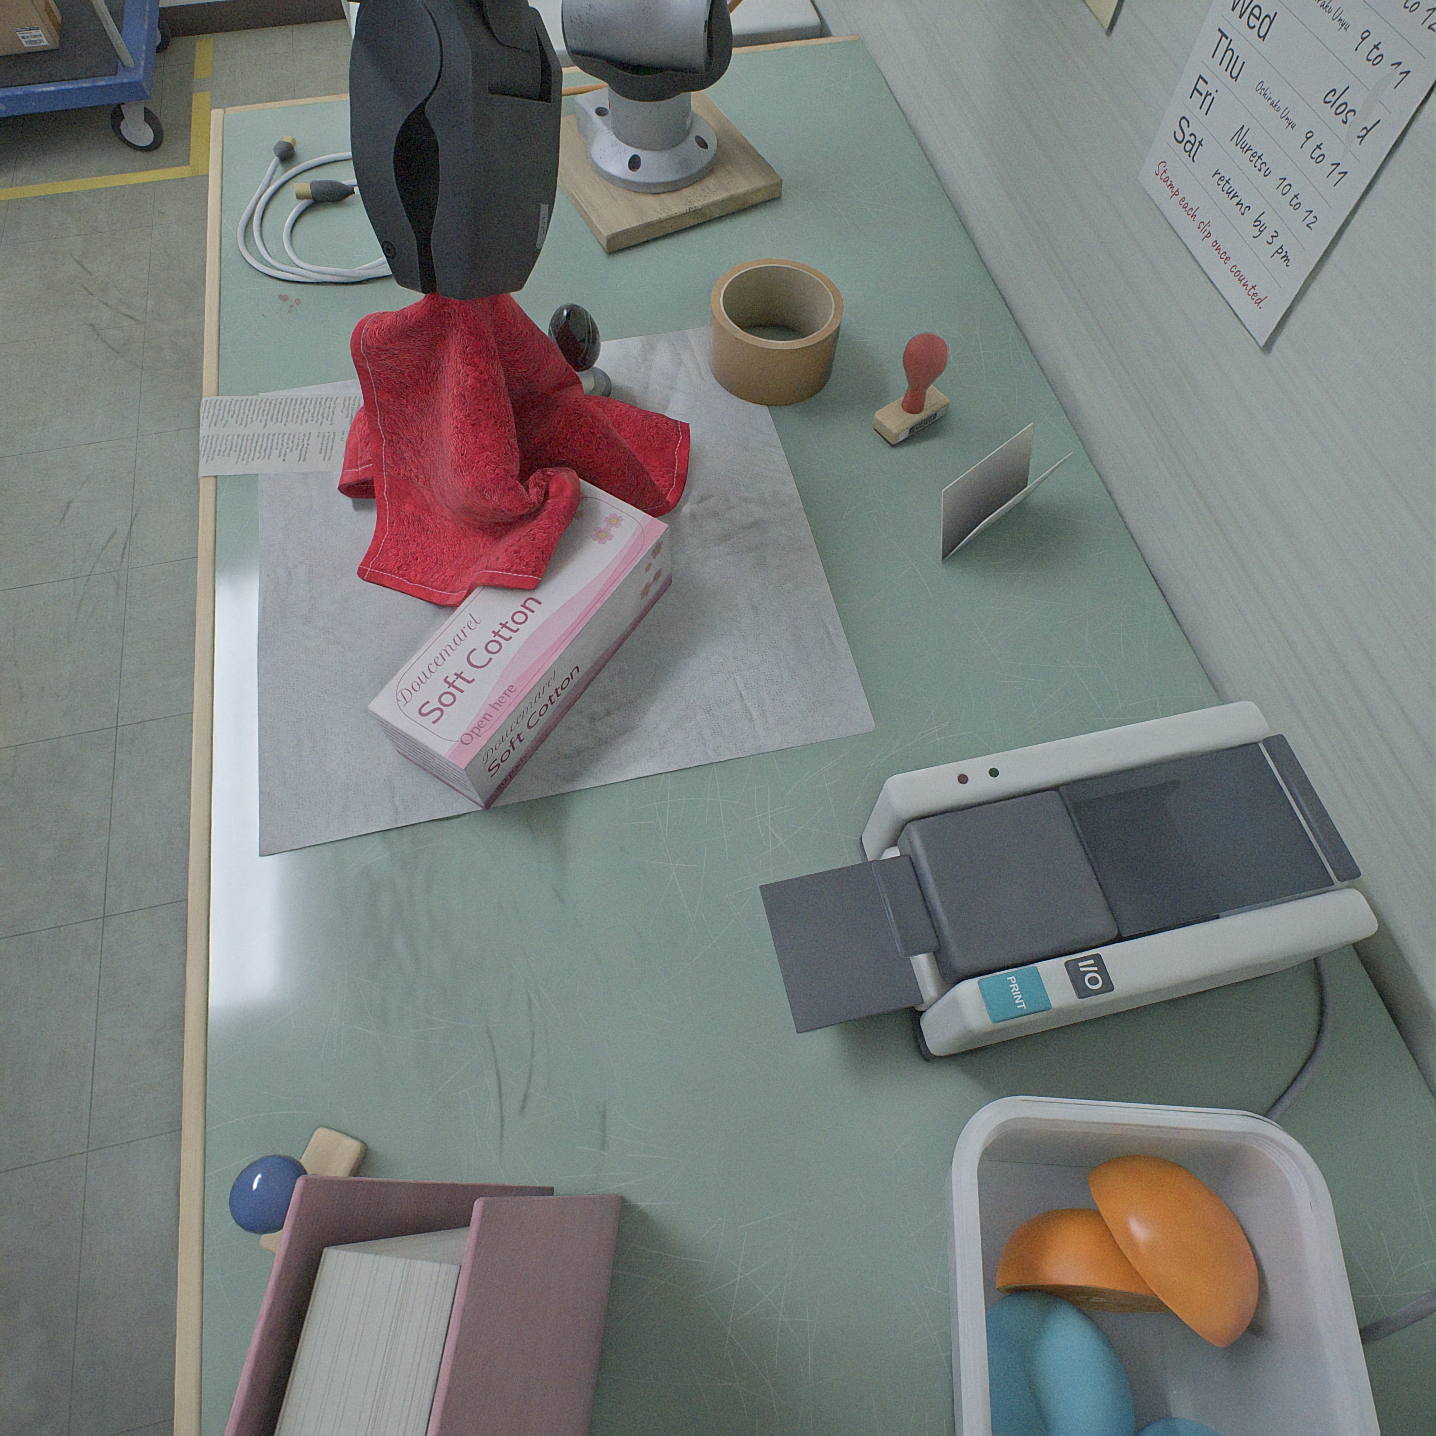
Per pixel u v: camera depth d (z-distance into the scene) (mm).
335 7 2313
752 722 549
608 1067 461
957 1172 353
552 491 520
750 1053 465
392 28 401
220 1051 462
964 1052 457
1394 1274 425
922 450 649
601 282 724
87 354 1791
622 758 537
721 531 613
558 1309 265
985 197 742
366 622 577
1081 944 396
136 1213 1129
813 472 639
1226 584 554
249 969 481
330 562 597
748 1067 462
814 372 649
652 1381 403
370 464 590
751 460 642
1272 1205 367
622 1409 398
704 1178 439
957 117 761
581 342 613
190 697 1453
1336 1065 466
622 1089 457
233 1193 371
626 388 671
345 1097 453
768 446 648
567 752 538
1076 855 412
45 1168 1150
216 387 669
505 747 498
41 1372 1055
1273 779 435
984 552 609
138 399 1739
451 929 491
